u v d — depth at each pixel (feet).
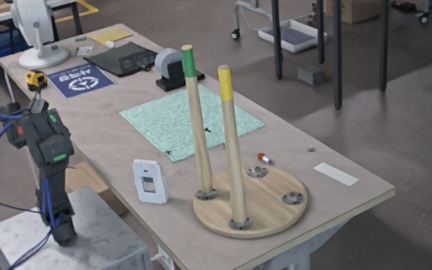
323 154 6.107
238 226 5.141
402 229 8.655
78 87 8.046
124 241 5.459
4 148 11.782
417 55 13.569
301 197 5.402
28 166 11.123
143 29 16.719
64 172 5.006
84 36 9.563
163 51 7.650
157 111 7.223
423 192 9.334
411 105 11.672
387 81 12.629
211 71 13.910
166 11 17.833
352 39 14.702
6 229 5.782
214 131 6.685
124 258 5.274
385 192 5.480
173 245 5.138
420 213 8.916
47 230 5.707
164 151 6.425
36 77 8.029
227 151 4.813
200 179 5.468
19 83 8.382
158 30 16.537
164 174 6.078
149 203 5.684
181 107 7.250
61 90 8.018
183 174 6.045
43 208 5.234
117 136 6.830
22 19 8.297
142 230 9.208
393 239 8.494
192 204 5.605
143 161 5.509
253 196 5.495
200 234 5.227
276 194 5.487
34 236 5.648
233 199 5.012
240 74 13.620
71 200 6.087
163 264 8.500
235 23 15.193
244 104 7.190
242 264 4.859
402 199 9.237
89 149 6.644
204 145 5.312
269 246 5.009
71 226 5.514
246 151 6.296
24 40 15.665
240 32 15.817
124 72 8.186
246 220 5.200
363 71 13.142
